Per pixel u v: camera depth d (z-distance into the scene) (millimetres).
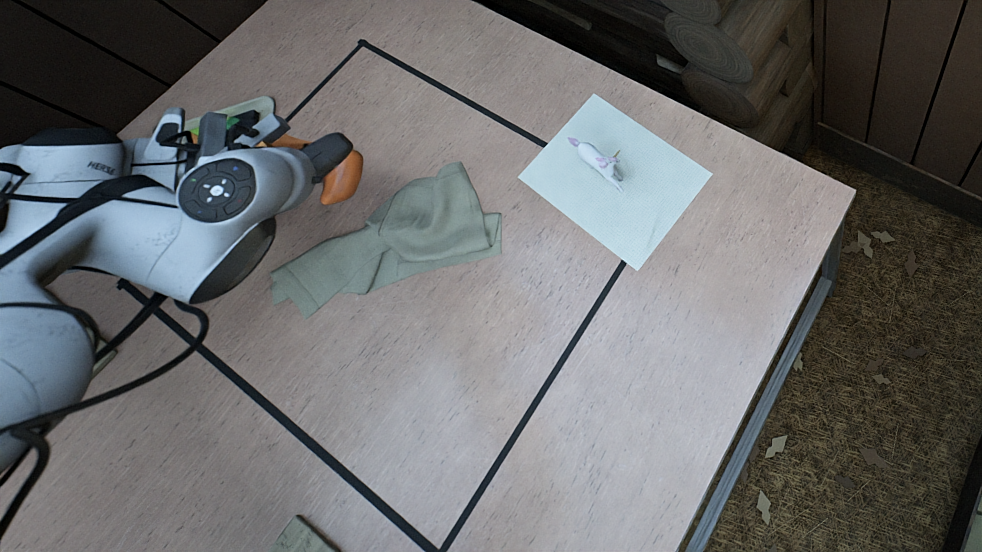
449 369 1075
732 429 1001
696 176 1216
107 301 1178
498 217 1196
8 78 1305
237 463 1029
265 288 1167
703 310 1094
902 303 1817
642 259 1144
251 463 1028
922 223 1927
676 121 1278
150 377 606
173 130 972
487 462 1003
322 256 1168
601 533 946
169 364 630
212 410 1071
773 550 1552
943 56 1342
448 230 1190
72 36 1364
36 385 541
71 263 708
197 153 968
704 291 1109
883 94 1593
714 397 1025
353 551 959
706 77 1388
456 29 1432
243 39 1461
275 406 1066
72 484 1034
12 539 1002
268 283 1171
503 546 948
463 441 1020
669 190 1206
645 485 972
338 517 982
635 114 1292
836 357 1759
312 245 1202
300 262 1165
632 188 1213
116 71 1454
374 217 1187
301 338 1118
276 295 1157
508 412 1036
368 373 1081
